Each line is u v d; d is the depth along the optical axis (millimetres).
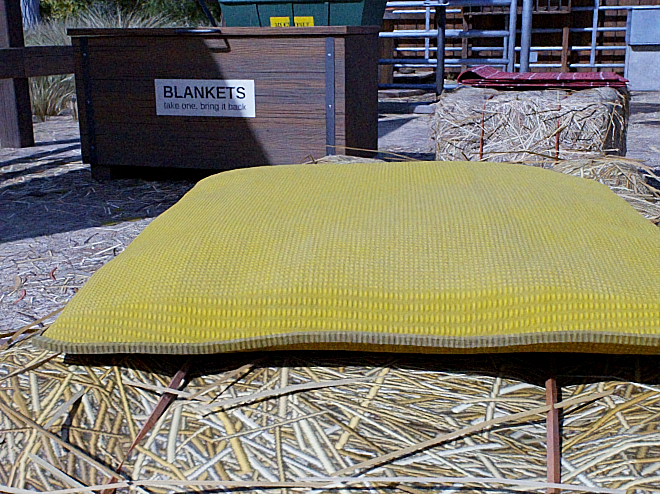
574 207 511
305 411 385
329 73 2670
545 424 391
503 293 408
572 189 564
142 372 428
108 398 403
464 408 391
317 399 395
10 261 1973
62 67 4077
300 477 328
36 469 361
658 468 336
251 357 441
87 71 2913
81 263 1950
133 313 421
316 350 452
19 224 2347
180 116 2857
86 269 1901
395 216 475
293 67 2701
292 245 449
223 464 350
